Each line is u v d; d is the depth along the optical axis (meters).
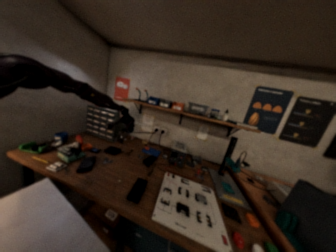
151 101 0.758
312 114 0.704
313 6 0.352
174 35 0.662
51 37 0.602
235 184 0.669
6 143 0.538
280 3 0.364
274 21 0.431
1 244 0.256
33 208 0.337
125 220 0.435
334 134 0.694
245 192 0.611
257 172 0.850
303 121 0.721
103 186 0.464
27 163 0.502
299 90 0.704
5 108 0.508
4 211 0.315
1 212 0.311
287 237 0.381
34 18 0.527
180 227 0.363
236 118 0.827
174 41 0.725
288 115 0.740
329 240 0.315
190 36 0.638
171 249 0.399
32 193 0.378
